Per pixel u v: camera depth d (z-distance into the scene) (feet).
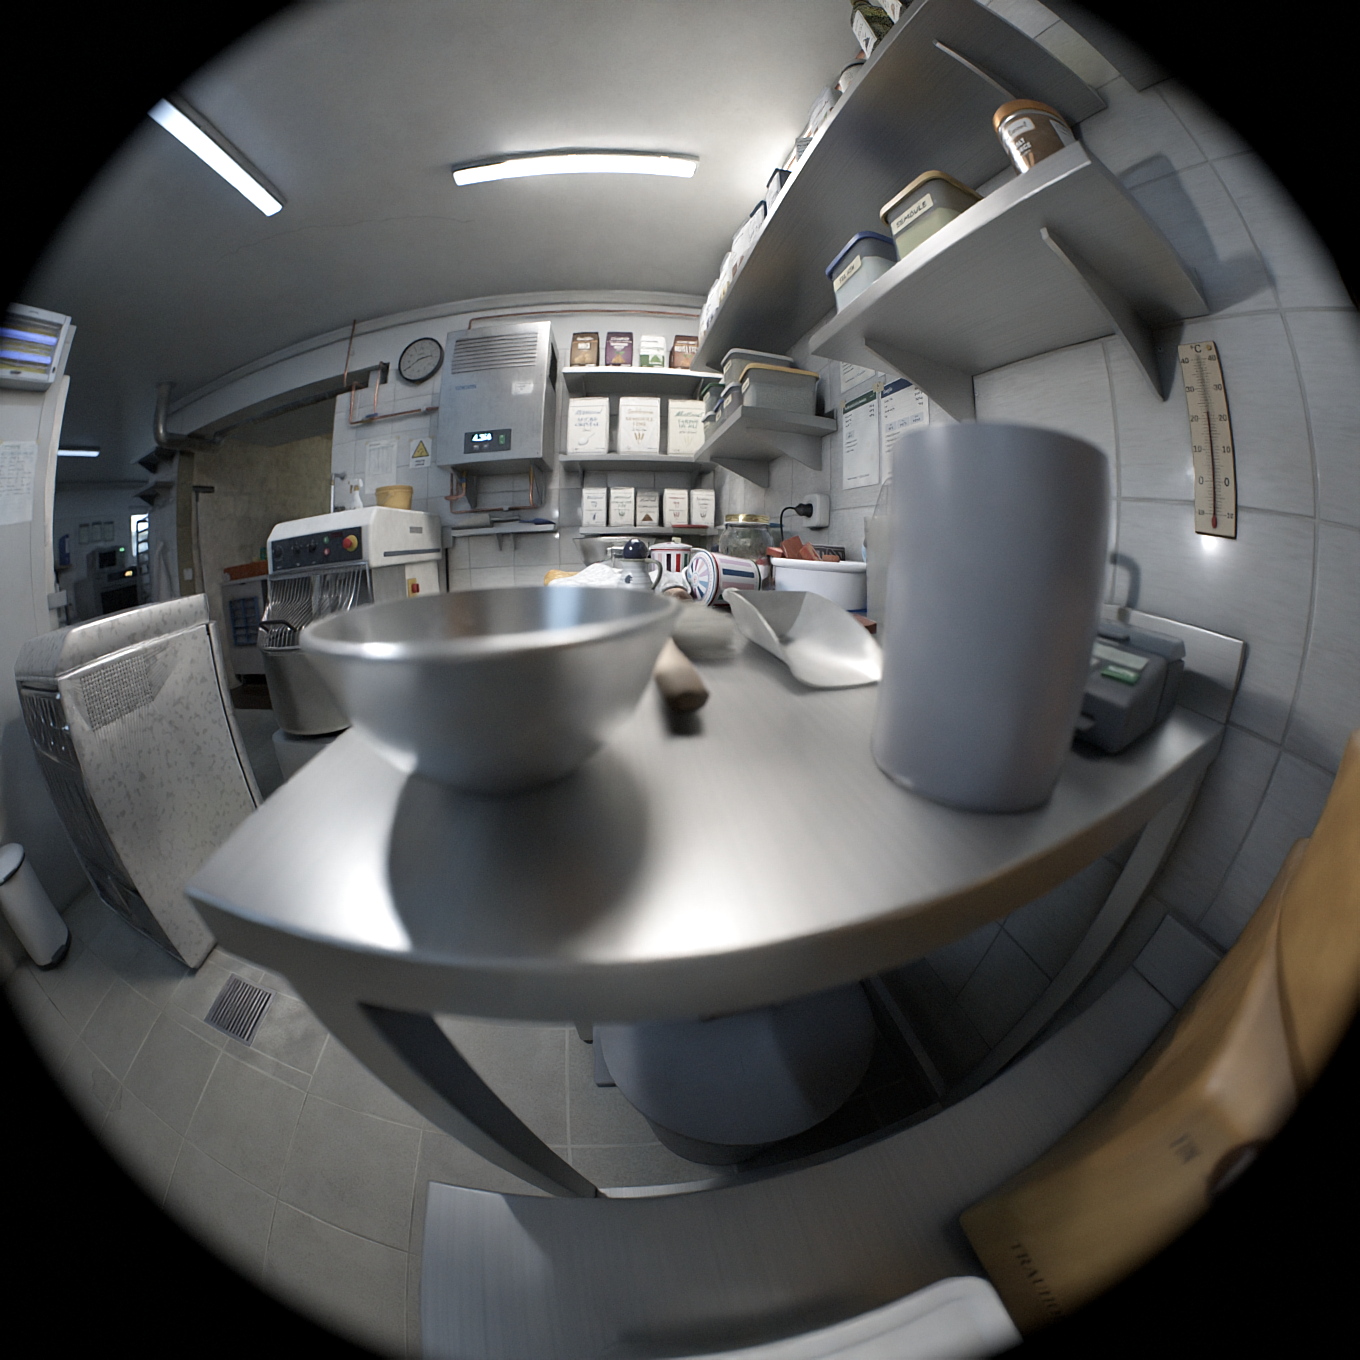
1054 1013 0.855
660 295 6.065
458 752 0.384
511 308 5.784
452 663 0.322
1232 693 0.547
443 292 5.112
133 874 1.099
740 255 2.495
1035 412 1.269
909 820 0.479
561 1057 2.098
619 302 6.038
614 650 0.413
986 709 0.446
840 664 1.132
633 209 3.777
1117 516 0.993
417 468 6.279
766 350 3.741
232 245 1.594
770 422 3.006
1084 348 0.906
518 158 2.409
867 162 1.057
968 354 1.367
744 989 0.327
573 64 1.191
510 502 6.764
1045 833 0.404
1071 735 0.443
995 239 0.611
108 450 3.477
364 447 5.942
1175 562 0.771
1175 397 0.600
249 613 8.049
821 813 0.509
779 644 1.027
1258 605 0.457
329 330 4.978
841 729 0.762
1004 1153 0.344
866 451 2.671
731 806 0.531
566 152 2.487
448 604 0.740
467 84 1.117
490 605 0.787
